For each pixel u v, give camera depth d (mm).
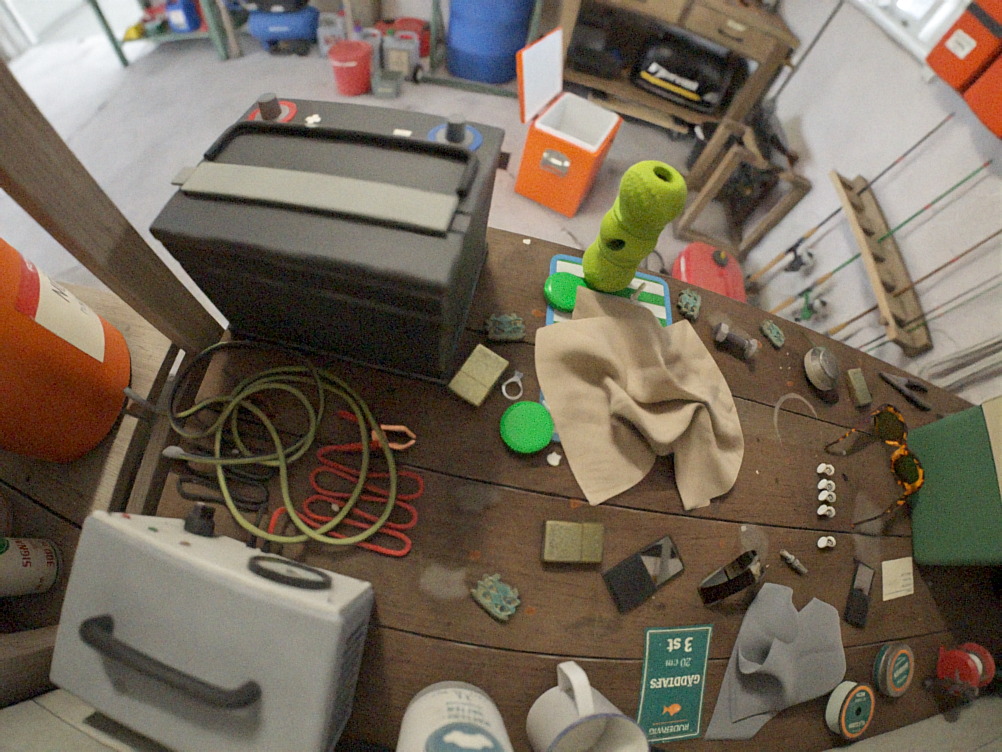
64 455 263
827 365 435
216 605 181
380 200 242
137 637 162
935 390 518
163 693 153
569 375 402
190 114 1649
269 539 286
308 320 315
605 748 263
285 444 344
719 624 334
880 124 885
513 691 293
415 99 1844
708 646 323
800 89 1300
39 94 1661
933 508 374
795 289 1323
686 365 435
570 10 1433
